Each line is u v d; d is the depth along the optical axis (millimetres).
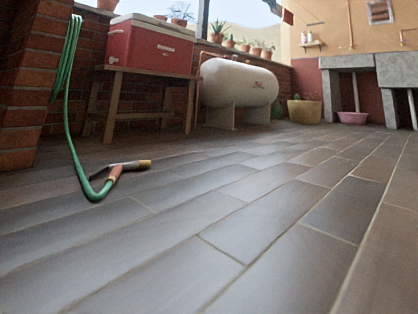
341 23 3832
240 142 1451
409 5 3301
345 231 511
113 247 424
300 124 2664
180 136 1561
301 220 549
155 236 462
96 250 414
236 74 2055
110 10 1791
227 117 2045
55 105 1437
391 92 2740
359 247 459
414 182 856
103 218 518
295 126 2446
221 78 1972
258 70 2450
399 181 859
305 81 3972
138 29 1486
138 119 1842
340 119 3077
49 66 905
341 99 3553
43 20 911
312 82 3893
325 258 421
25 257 389
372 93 3320
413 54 2648
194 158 1039
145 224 502
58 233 457
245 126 2250
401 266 409
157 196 641
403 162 1144
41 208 549
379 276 383
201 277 364
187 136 1573
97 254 404
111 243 434
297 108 2725
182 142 1370
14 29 1161
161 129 1821
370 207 634
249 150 1246
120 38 1516
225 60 2132
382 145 1578
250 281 360
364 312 316
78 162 854
